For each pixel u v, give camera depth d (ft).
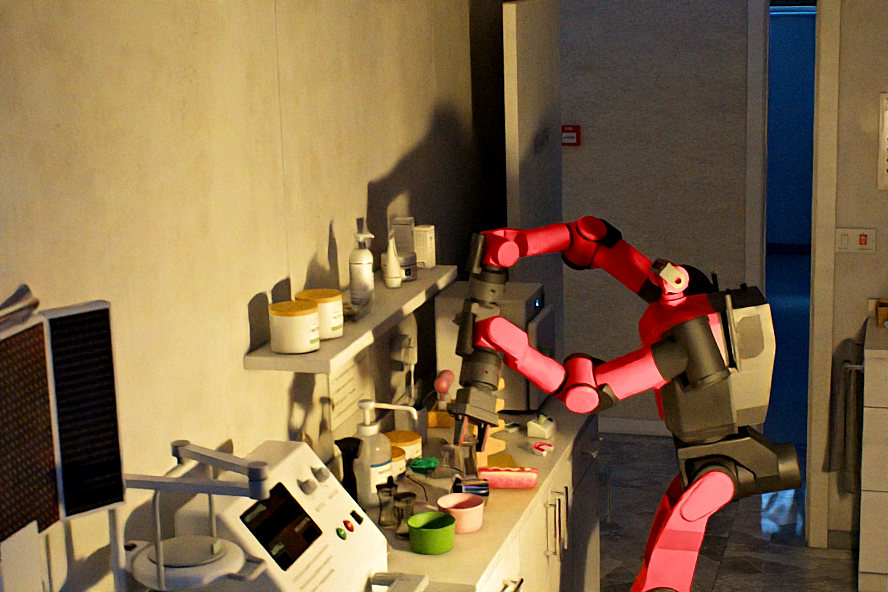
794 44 35.612
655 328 11.937
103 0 9.071
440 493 12.720
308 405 12.450
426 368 15.537
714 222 22.717
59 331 8.236
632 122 22.736
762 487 12.353
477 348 11.413
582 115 22.917
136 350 9.606
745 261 22.667
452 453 13.581
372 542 10.628
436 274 13.715
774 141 36.199
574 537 14.536
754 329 11.925
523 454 13.621
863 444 17.237
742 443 12.237
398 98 14.398
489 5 17.406
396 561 11.350
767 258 36.166
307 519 10.186
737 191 22.529
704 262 22.883
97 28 9.014
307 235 12.307
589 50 22.685
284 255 11.861
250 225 11.224
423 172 15.223
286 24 11.749
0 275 8.115
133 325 9.558
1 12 8.056
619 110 22.751
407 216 14.777
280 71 11.649
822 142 18.096
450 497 12.081
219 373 10.794
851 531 19.012
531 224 16.845
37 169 8.440
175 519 9.600
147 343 9.744
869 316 18.365
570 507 14.309
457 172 16.382
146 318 9.720
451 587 10.961
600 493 21.235
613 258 12.975
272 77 11.523
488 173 17.605
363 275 12.574
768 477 12.294
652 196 22.887
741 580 18.248
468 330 11.406
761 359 11.972
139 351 9.645
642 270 12.915
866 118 17.948
